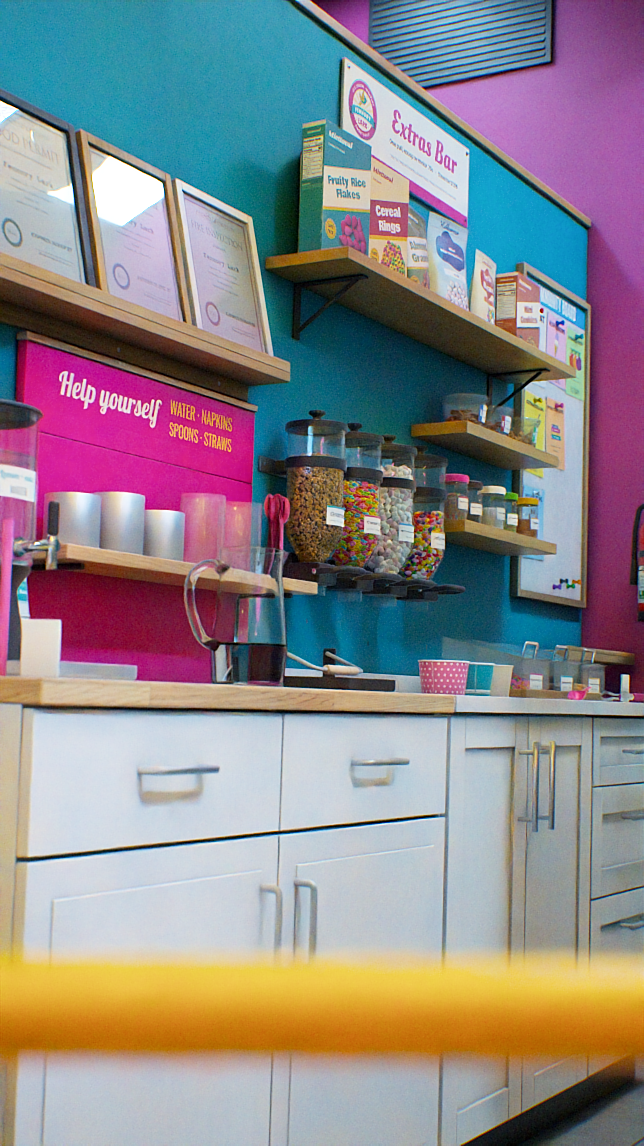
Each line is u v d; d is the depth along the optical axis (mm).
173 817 1992
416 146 3584
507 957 2926
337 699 2335
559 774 3165
